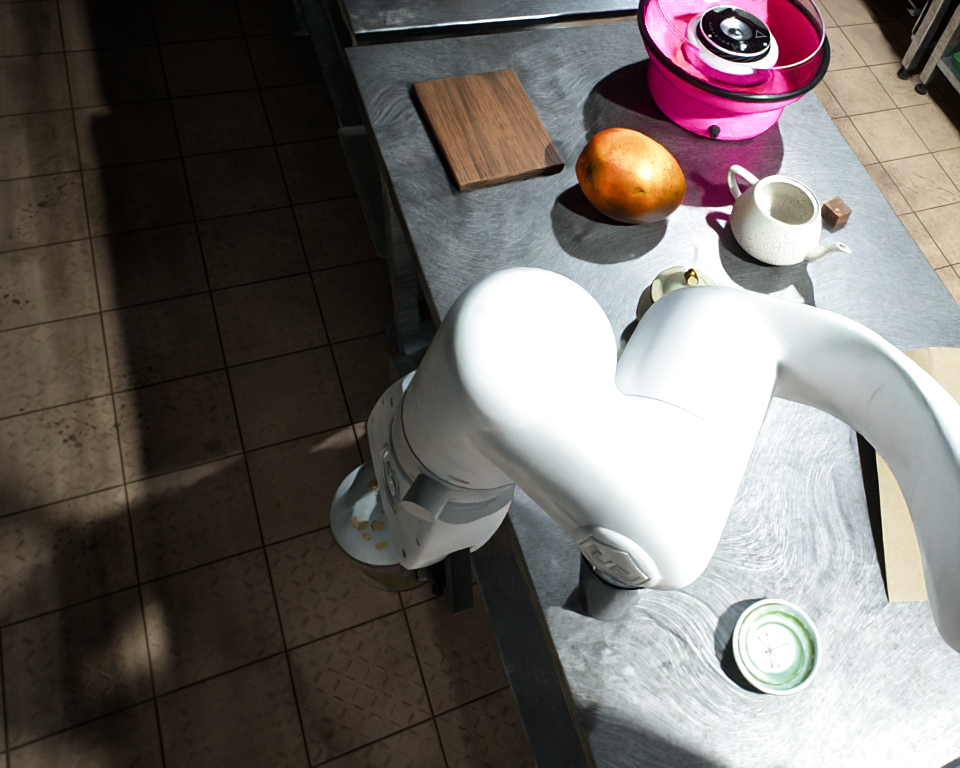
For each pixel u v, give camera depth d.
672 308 0.407
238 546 1.696
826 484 1.048
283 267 2.062
